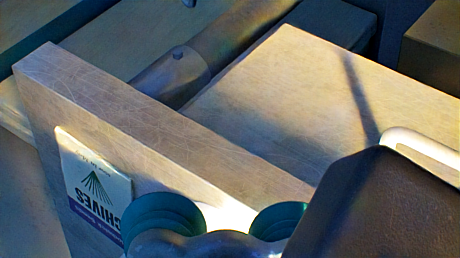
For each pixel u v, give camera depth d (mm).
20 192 1360
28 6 1568
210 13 1495
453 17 725
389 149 112
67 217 670
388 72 551
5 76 719
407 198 110
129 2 1543
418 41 701
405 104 526
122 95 521
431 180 112
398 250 108
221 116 520
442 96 531
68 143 556
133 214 257
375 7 1449
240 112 523
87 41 1477
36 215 1320
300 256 115
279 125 512
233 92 538
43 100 546
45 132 581
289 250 122
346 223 108
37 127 586
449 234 110
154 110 509
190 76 617
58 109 538
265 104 528
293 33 588
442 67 701
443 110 520
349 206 109
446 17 726
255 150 495
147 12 1516
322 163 486
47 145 595
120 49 1452
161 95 597
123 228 261
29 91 553
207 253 237
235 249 236
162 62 618
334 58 565
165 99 598
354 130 507
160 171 492
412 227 109
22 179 1384
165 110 509
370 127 509
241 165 470
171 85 605
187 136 490
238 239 238
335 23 1439
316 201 124
